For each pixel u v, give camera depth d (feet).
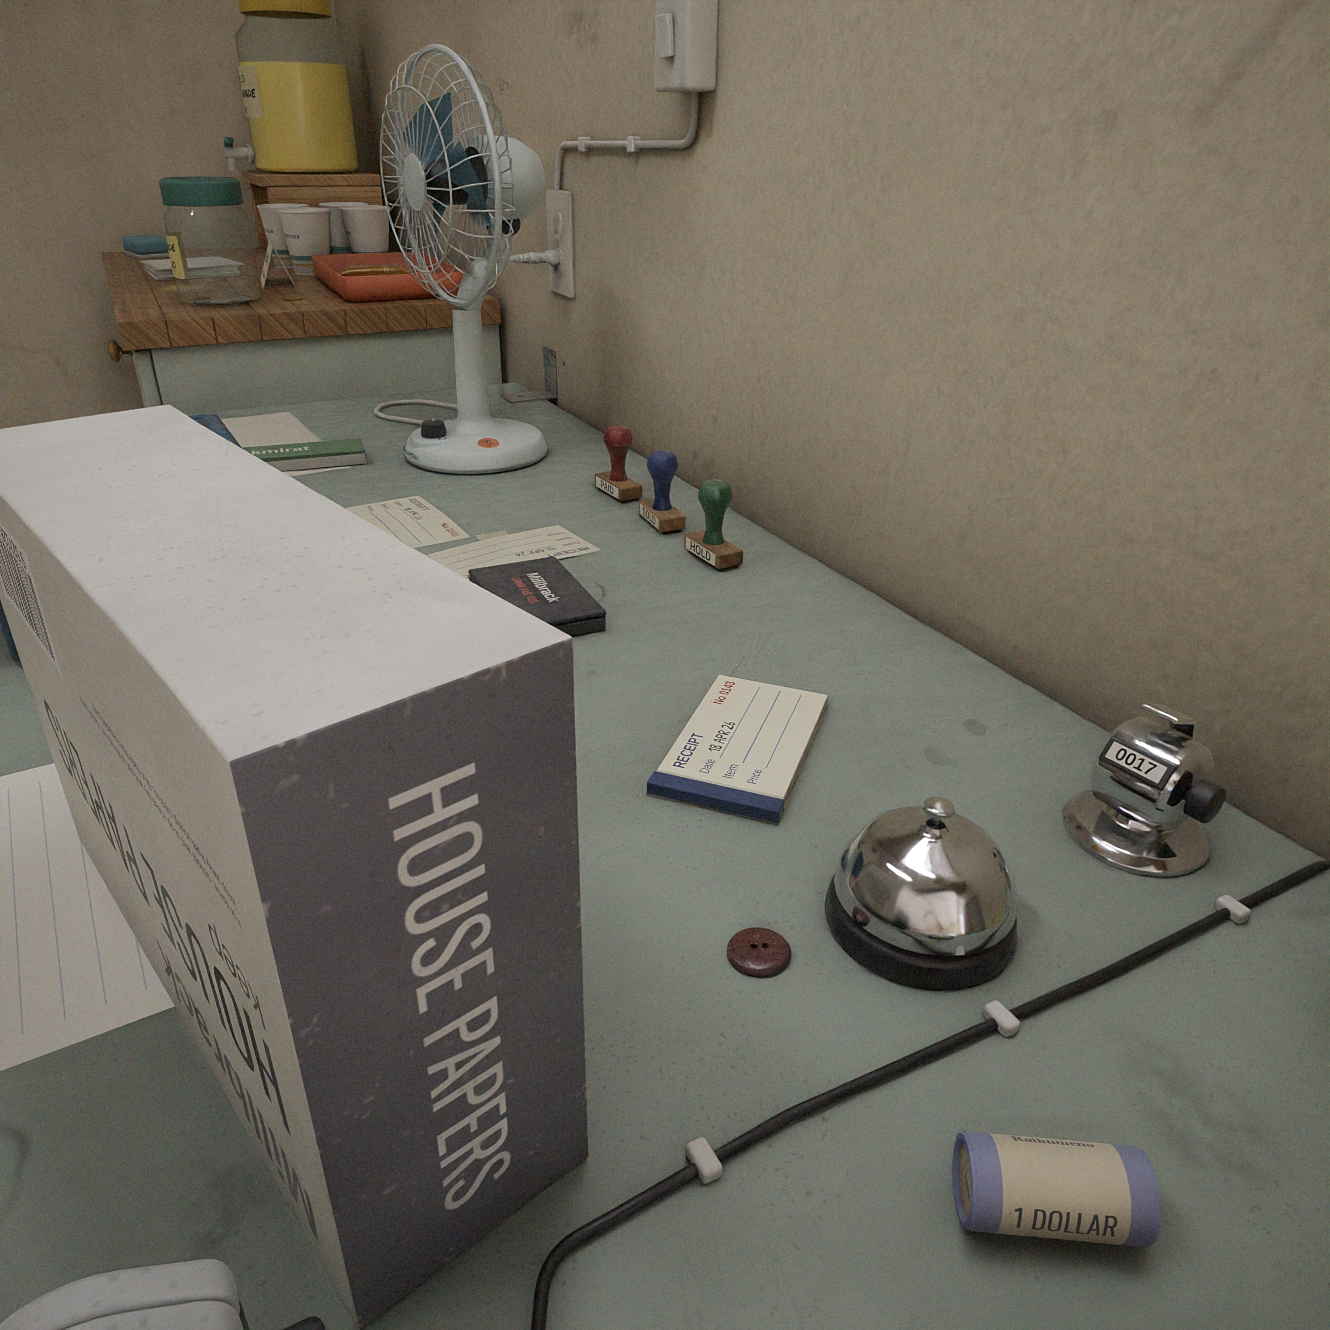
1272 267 1.526
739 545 2.756
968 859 1.337
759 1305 0.973
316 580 0.890
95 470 1.161
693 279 3.046
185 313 4.058
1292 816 1.682
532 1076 0.977
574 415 4.107
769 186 2.609
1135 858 1.549
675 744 1.811
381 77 5.574
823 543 2.728
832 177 2.382
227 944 0.856
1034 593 2.089
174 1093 1.177
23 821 1.627
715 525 2.593
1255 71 1.489
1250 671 1.695
